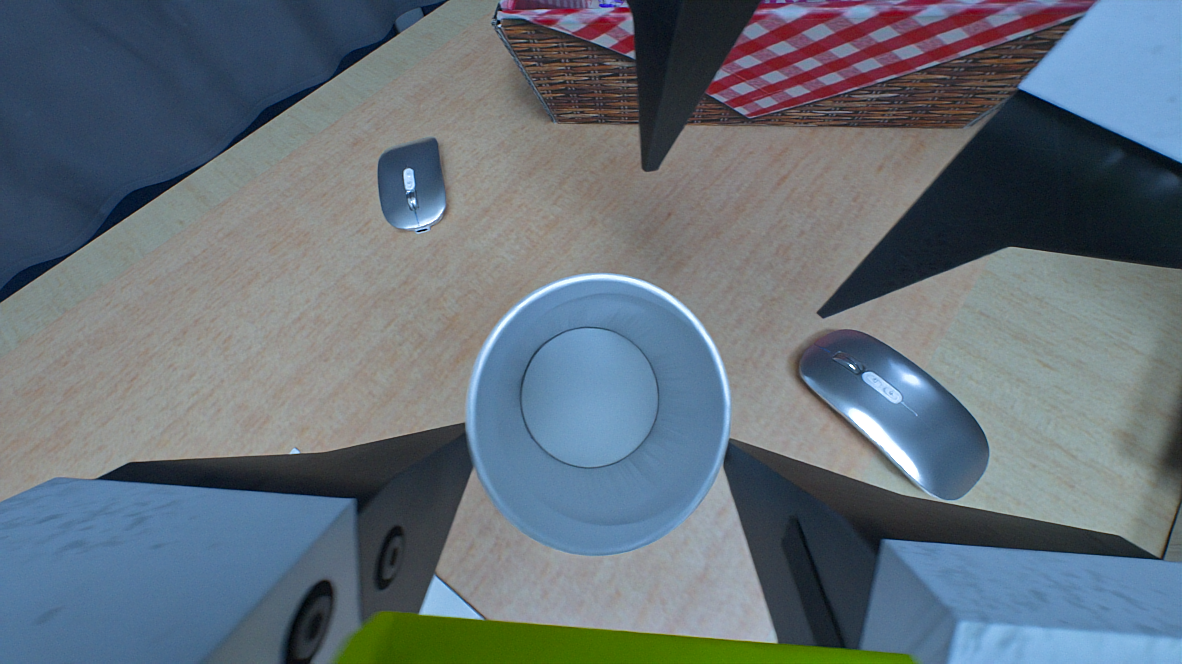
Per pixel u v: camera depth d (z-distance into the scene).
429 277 0.354
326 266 0.370
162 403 0.326
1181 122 0.057
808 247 0.332
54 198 0.390
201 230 0.404
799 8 0.285
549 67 0.352
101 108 0.379
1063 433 0.260
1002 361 0.283
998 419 0.267
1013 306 0.298
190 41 0.405
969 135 0.364
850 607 0.056
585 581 0.248
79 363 0.350
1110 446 0.255
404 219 0.368
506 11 0.317
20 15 0.320
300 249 0.381
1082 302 0.295
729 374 0.294
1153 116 0.059
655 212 0.361
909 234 0.090
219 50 0.427
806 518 0.069
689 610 0.237
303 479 0.060
